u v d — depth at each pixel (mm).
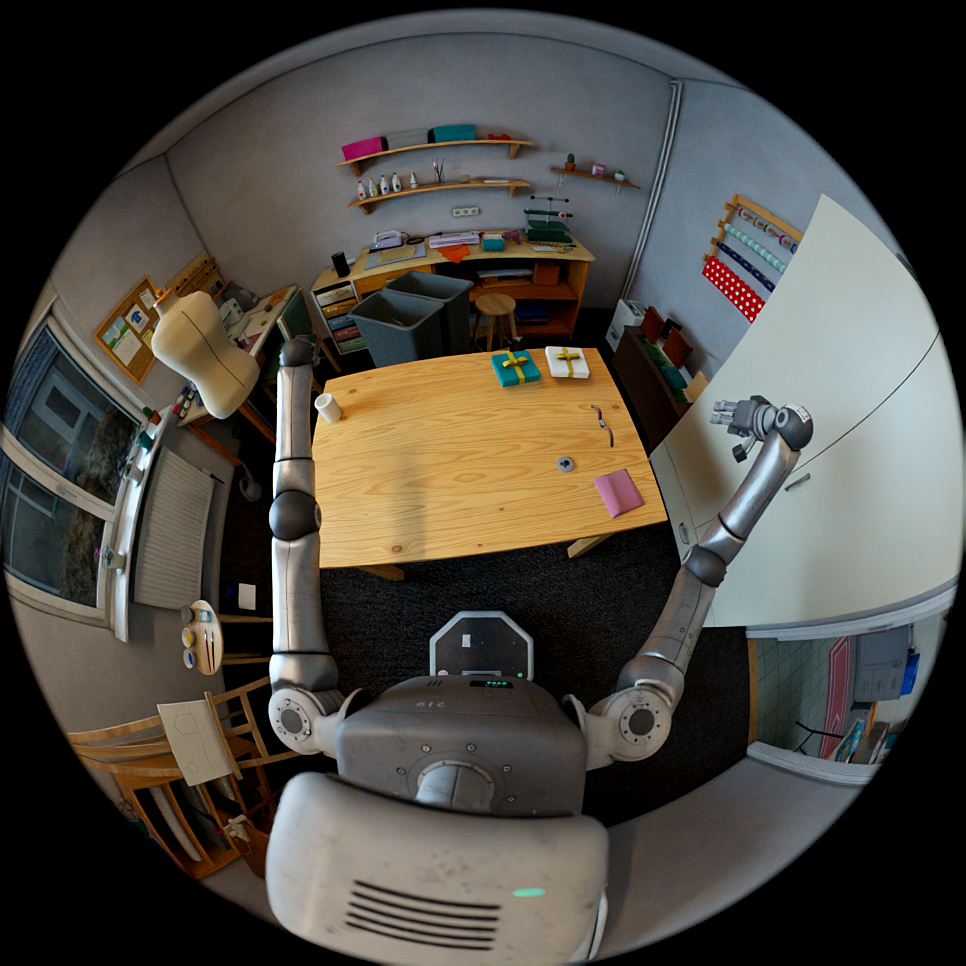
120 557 655
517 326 2332
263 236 1274
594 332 2431
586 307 2599
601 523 839
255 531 1734
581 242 1873
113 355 571
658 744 221
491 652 1227
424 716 251
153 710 547
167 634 924
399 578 1526
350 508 875
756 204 526
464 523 850
